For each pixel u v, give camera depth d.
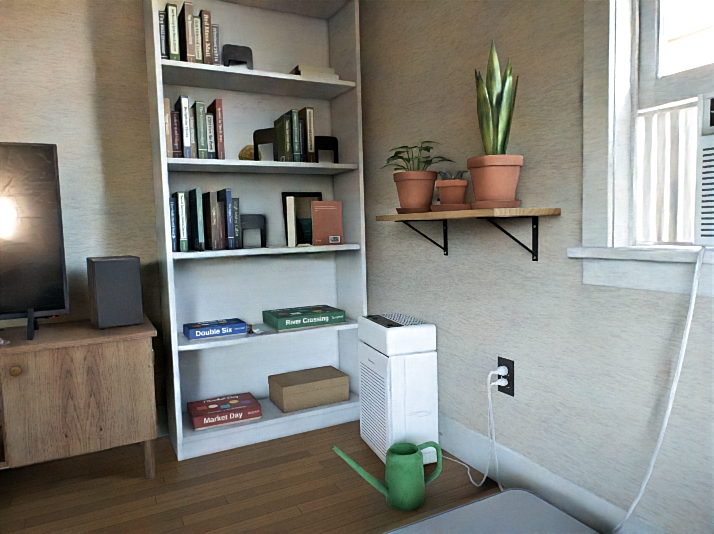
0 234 1.612
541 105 1.417
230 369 2.197
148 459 1.735
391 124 2.113
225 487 1.674
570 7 1.314
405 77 2.001
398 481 1.501
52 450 1.572
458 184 1.527
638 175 1.275
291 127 2.108
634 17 1.222
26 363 1.527
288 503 1.566
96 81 1.928
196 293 2.112
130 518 1.508
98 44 1.924
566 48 1.333
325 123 2.337
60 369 1.569
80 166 1.919
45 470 1.830
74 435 1.598
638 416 1.218
